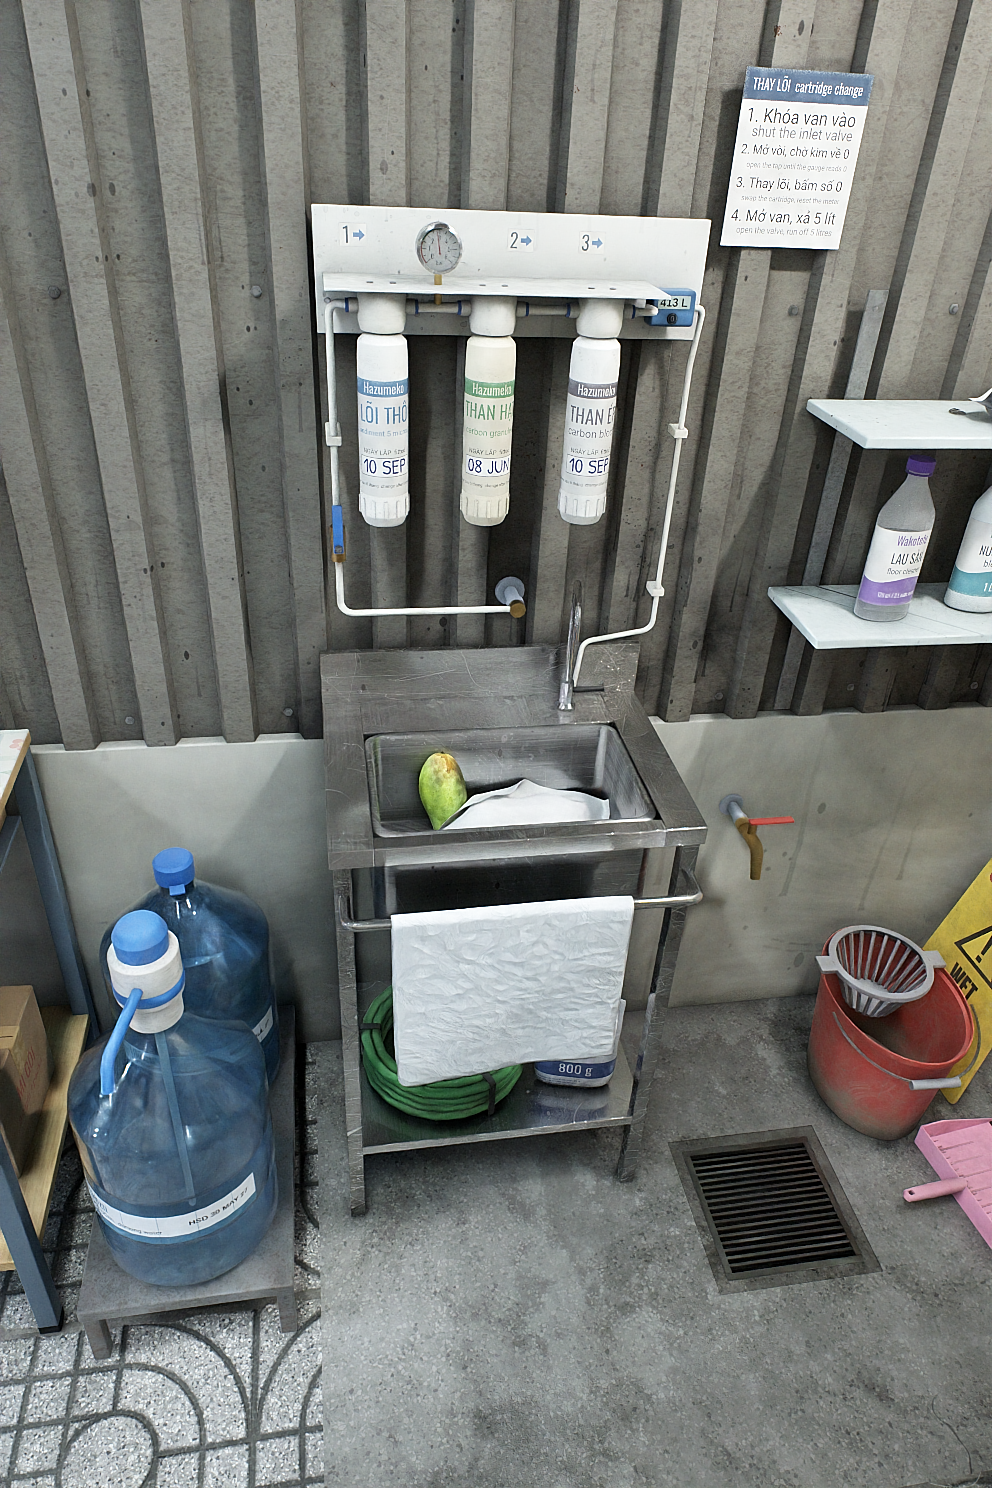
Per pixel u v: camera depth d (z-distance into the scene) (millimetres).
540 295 1246
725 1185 1858
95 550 1474
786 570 1660
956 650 1808
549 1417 1518
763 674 1766
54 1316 1560
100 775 1655
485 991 1394
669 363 1461
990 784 2003
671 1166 1884
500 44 1204
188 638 1573
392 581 1555
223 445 1402
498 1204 1803
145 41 1146
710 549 1616
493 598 1624
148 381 1362
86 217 1229
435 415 1450
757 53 1272
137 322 1320
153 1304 1492
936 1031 1998
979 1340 1646
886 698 1841
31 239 1250
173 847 1594
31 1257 1471
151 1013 1317
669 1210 1810
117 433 1370
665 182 1315
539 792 1655
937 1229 1805
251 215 1276
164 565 1503
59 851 1722
